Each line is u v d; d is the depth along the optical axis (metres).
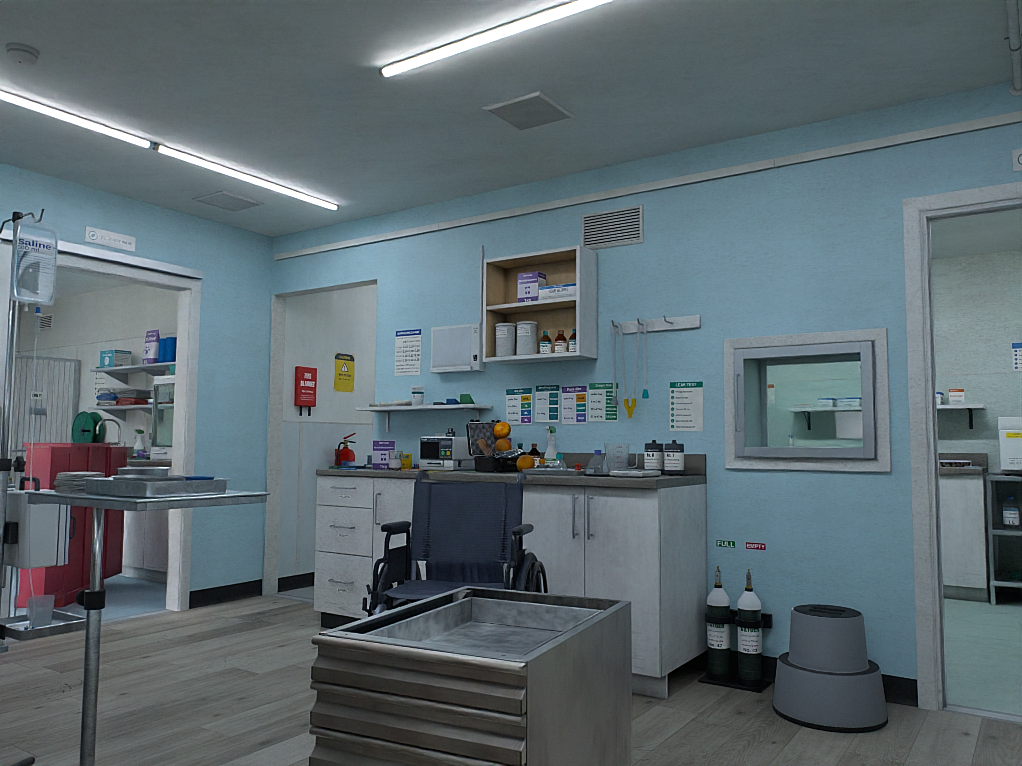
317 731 1.786
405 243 4.946
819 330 3.525
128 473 1.993
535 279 4.214
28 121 3.649
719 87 3.255
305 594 5.511
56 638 4.232
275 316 5.636
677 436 3.863
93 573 1.994
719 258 3.805
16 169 4.254
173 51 2.986
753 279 3.706
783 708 3.060
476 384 4.564
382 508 4.257
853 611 3.135
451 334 4.607
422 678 1.692
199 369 5.131
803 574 3.493
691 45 2.915
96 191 4.612
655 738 2.845
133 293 7.341
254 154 4.047
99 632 1.993
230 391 5.320
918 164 3.347
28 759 2.380
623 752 2.136
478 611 2.347
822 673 2.973
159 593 5.512
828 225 3.534
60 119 3.624
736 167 3.763
